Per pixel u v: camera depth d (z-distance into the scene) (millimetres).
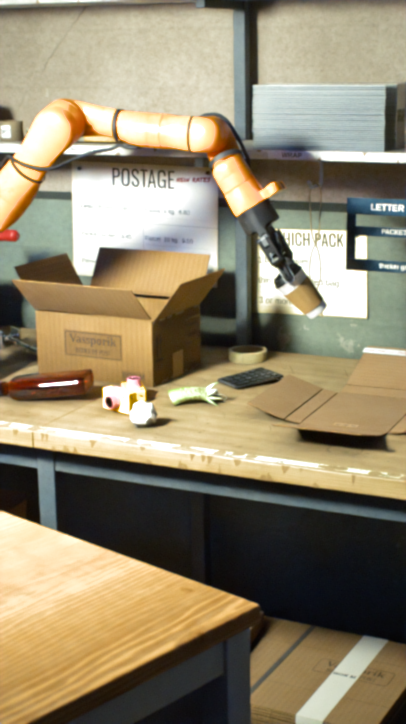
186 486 2426
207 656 1661
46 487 2562
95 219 3268
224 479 2386
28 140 2543
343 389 2747
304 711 2610
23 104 3285
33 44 3231
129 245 3244
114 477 2492
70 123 2506
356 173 2947
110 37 3134
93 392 2769
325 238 3015
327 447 2371
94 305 2783
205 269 2976
